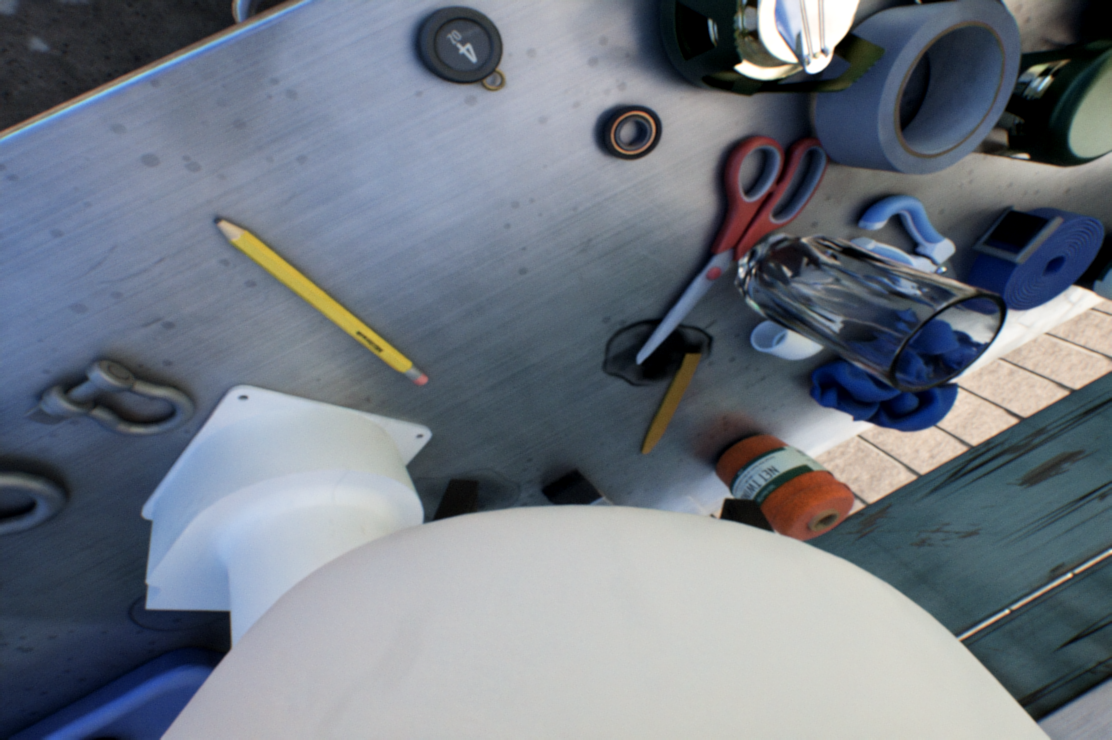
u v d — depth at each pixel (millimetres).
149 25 881
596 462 529
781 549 59
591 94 325
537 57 303
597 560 52
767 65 311
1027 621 509
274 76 267
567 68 312
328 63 272
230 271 312
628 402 495
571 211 365
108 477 360
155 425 343
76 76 886
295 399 369
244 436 348
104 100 251
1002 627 511
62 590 399
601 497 538
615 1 301
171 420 344
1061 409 635
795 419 608
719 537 58
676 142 363
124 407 336
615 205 374
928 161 378
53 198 265
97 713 420
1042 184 520
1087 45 379
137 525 389
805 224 445
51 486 339
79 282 289
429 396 413
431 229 339
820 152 396
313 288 327
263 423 356
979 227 525
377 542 63
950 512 595
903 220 472
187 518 318
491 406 440
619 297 421
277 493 321
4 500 344
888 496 629
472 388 423
